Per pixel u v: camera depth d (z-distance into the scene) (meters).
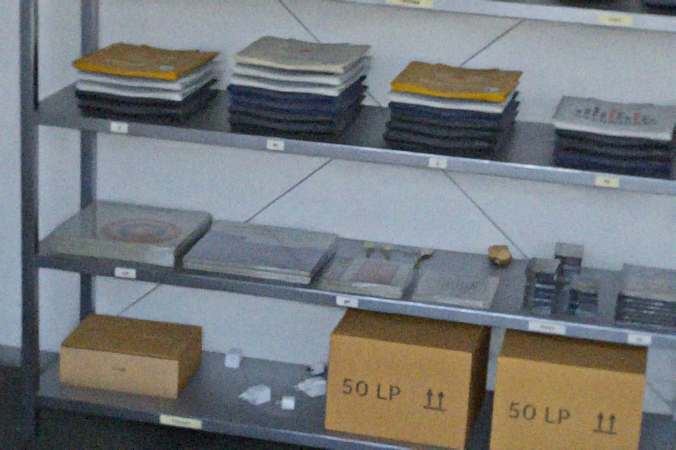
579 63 3.928
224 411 3.993
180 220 4.105
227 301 4.319
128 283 4.370
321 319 4.274
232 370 4.244
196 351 4.199
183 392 4.091
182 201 4.265
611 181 3.550
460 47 3.982
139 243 3.912
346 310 4.008
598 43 3.904
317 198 4.178
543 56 3.942
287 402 4.016
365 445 3.867
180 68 3.789
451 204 4.103
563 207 4.040
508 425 3.812
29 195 3.874
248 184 4.210
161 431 4.166
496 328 4.171
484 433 3.951
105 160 4.281
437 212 4.117
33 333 3.979
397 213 4.142
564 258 3.866
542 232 4.070
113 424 4.191
